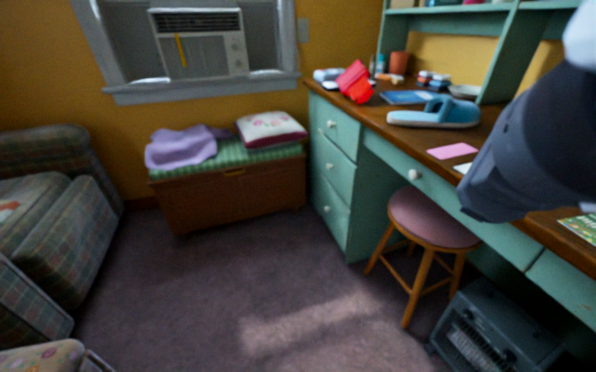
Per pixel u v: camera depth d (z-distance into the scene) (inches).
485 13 34.67
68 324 33.36
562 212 14.42
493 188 7.66
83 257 37.26
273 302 41.04
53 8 38.86
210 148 45.37
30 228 33.34
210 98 53.49
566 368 32.87
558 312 32.26
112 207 50.80
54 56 41.81
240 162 45.80
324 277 44.87
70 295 34.28
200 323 38.36
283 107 60.06
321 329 37.39
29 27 39.08
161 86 47.80
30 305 28.49
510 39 27.91
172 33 42.95
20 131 42.32
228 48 46.93
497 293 26.51
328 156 43.35
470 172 9.28
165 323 38.43
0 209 32.00
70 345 22.47
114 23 44.16
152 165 42.27
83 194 40.77
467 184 9.02
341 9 52.75
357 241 44.03
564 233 13.03
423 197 33.43
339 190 41.47
